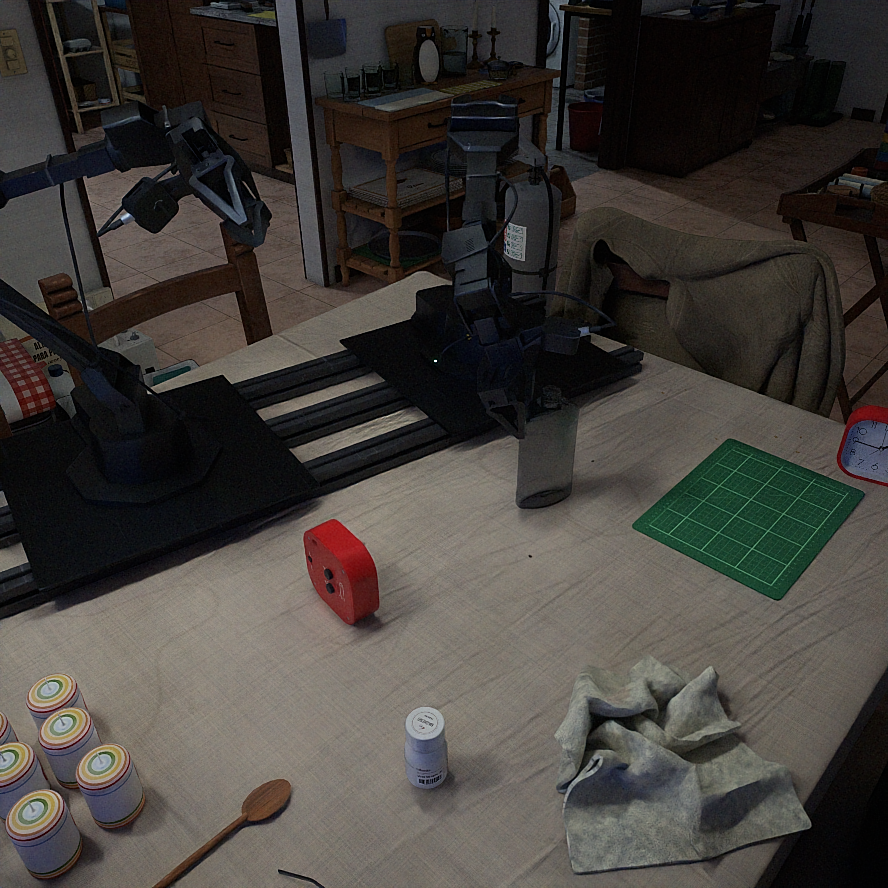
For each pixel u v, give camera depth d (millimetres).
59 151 2644
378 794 833
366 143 3221
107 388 1090
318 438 1360
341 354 1507
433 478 1268
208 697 933
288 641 1001
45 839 733
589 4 4934
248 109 4810
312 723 904
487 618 1029
